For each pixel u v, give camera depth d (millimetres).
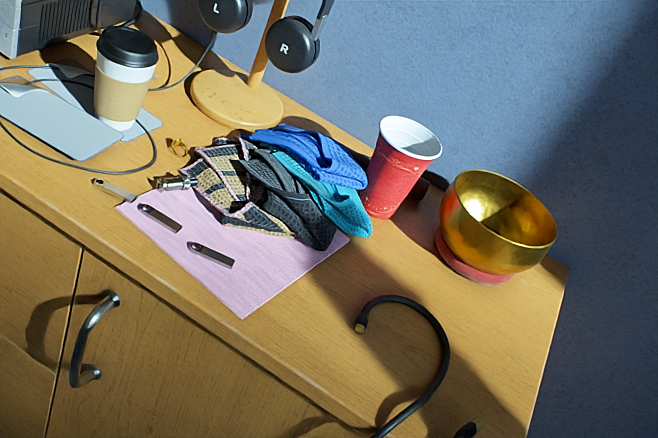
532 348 766
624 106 800
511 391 702
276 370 631
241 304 653
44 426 890
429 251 831
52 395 848
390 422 603
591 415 1014
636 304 905
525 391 710
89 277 707
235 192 745
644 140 808
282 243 739
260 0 940
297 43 809
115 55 712
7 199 707
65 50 869
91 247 665
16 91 756
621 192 847
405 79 901
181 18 1008
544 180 882
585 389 998
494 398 686
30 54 835
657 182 823
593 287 920
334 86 951
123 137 755
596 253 897
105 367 769
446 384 677
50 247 713
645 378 949
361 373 647
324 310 692
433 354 701
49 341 794
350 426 623
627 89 790
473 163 914
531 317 807
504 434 655
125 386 769
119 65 716
